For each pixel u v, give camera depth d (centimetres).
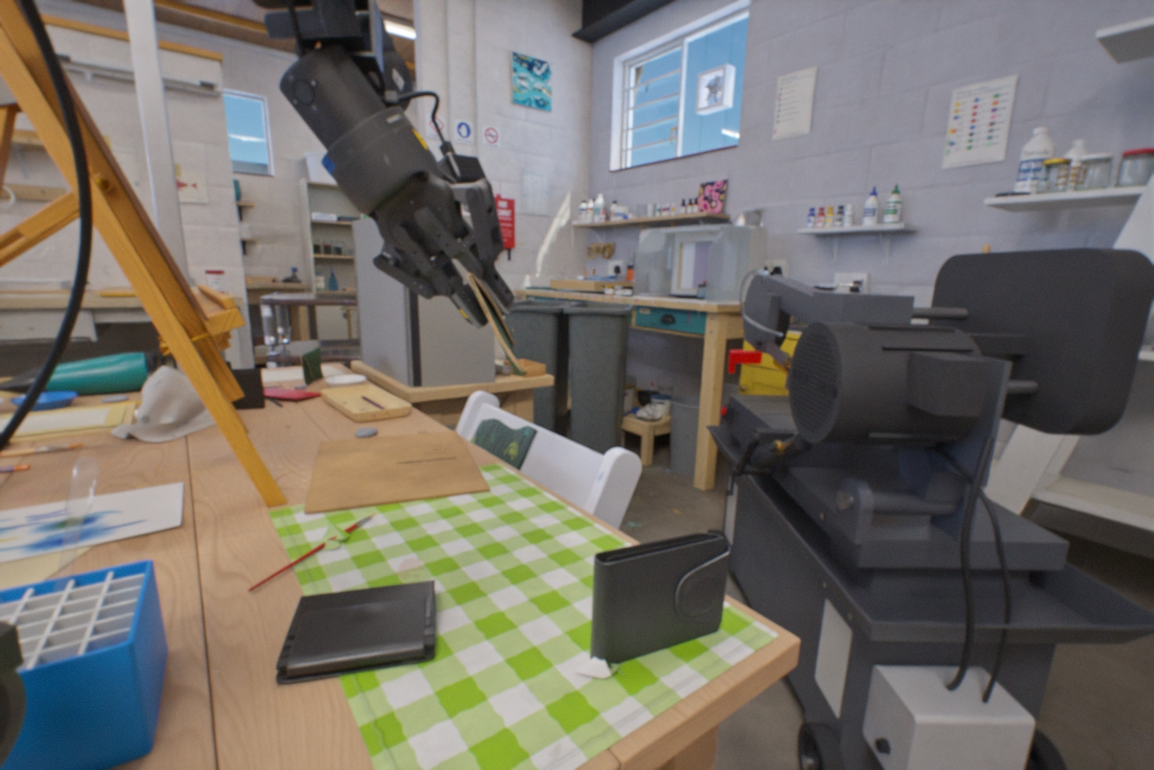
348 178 39.3
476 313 47.3
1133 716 129.8
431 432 94.1
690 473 276.6
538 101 358.5
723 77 303.8
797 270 273.9
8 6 54.9
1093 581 98.8
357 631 39.4
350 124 38.3
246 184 485.5
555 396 234.1
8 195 230.0
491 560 52.8
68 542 53.8
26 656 28.5
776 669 41.1
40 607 33.5
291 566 50.3
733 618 44.8
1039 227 196.2
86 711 28.9
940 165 218.8
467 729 33.3
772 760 115.3
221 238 279.4
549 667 38.7
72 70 235.5
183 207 267.9
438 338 126.2
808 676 119.2
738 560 171.3
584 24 367.0
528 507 64.9
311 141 509.9
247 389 104.6
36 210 237.4
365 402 112.1
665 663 39.4
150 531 56.1
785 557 133.5
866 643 99.7
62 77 20.7
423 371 126.2
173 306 67.7
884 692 97.0
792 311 155.1
